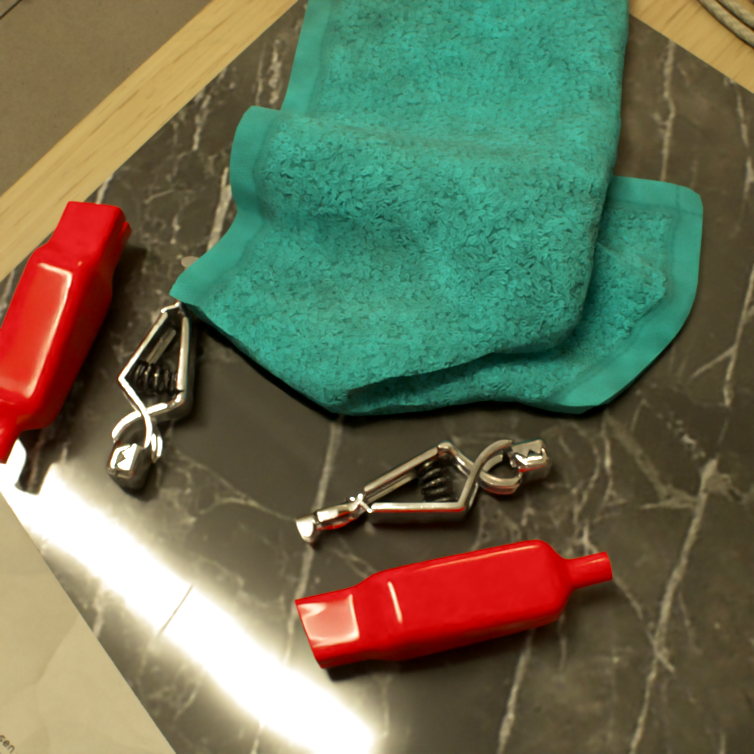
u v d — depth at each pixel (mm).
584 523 377
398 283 388
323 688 364
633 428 387
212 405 397
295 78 435
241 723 362
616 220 408
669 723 354
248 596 375
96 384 402
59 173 433
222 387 399
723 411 387
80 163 434
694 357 394
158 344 402
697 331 397
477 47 431
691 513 376
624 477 381
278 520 383
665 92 429
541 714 358
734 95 427
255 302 394
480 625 342
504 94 421
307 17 444
